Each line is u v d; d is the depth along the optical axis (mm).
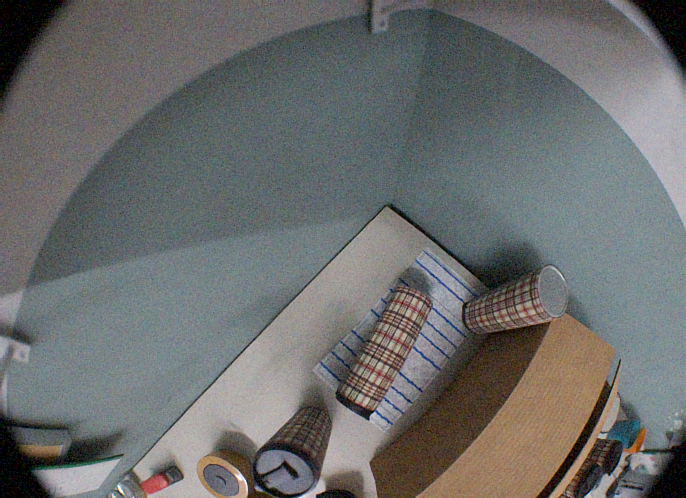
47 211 51
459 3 139
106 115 61
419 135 348
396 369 336
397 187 492
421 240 484
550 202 247
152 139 94
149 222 125
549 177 226
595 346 180
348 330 419
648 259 134
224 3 65
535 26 105
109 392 147
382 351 338
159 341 197
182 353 247
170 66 74
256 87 127
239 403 363
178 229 152
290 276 376
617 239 176
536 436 157
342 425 354
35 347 52
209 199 162
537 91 163
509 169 270
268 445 182
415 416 357
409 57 215
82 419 107
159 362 213
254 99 133
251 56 106
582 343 193
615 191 150
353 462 324
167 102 87
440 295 439
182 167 125
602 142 134
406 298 370
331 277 456
